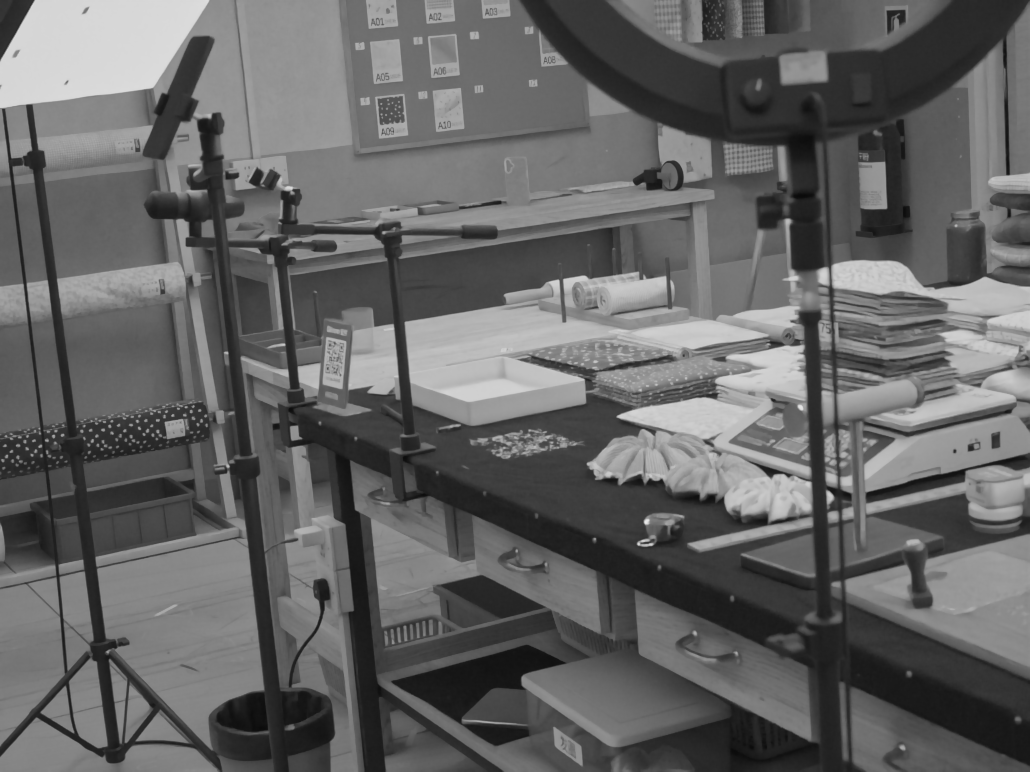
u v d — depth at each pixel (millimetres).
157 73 3648
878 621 2079
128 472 5674
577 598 2758
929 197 6420
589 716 2960
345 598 3511
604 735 2890
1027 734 1789
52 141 5239
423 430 3179
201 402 5414
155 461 5709
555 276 6275
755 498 2497
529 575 2887
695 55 1423
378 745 3615
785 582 2237
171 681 4290
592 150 6272
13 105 3350
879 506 2500
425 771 3674
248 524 2874
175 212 3206
